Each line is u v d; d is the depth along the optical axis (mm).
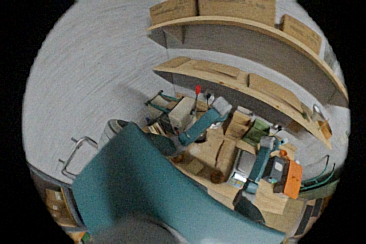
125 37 388
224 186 549
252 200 258
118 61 457
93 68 335
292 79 312
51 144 169
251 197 271
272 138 333
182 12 265
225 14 197
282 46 233
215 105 388
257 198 434
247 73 505
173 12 276
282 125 534
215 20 241
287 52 233
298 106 267
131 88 656
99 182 75
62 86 195
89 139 471
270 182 453
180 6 236
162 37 614
